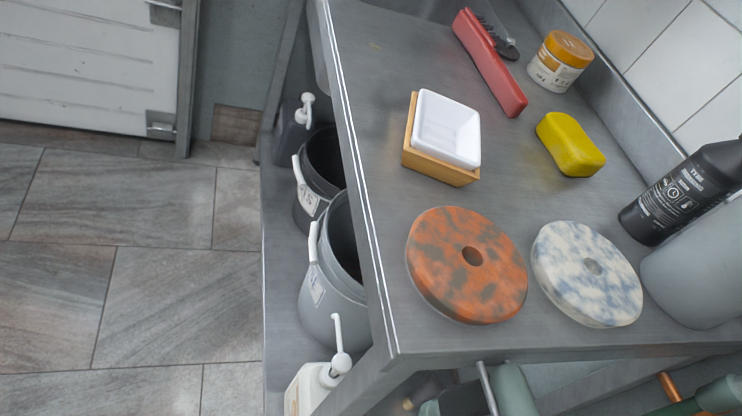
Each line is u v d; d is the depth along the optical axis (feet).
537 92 2.613
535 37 3.167
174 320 3.887
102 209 4.304
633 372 2.224
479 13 3.366
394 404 3.527
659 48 2.404
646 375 2.164
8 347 3.359
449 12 3.768
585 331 1.542
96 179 4.485
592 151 2.108
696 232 1.673
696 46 2.227
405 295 1.372
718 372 2.023
